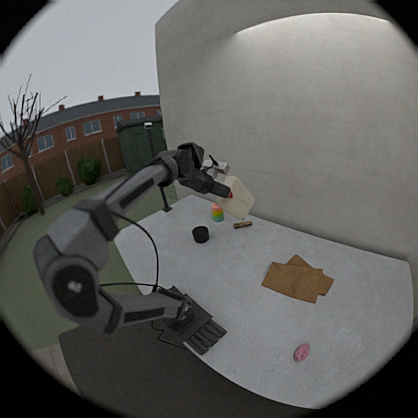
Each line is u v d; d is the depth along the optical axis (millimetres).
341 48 226
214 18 476
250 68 544
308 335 210
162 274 514
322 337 183
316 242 553
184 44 708
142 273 514
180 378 358
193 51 696
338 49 238
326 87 367
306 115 481
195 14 515
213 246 652
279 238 636
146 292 428
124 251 637
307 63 366
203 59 684
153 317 174
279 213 758
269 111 589
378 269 278
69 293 60
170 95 1030
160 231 789
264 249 590
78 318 57
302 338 209
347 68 261
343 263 398
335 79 323
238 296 404
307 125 496
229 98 702
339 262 411
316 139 491
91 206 109
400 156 226
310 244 553
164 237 738
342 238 516
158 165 237
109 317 98
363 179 387
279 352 192
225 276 491
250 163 781
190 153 335
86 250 89
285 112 540
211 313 354
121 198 152
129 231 799
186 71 814
